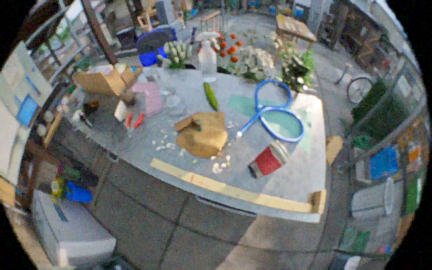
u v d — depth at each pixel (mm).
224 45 768
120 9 3472
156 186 1255
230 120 547
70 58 681
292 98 586
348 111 1506
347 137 1217
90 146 1557
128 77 723
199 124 456
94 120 624
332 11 1744
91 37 2504
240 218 1059
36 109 437
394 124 586
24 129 331
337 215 872
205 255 902
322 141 464
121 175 1325
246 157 468
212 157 475
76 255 363
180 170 454
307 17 2561
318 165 419
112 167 1378
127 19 4055
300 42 2723
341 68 2162
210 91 584
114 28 4521
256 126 525
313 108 550
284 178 417
